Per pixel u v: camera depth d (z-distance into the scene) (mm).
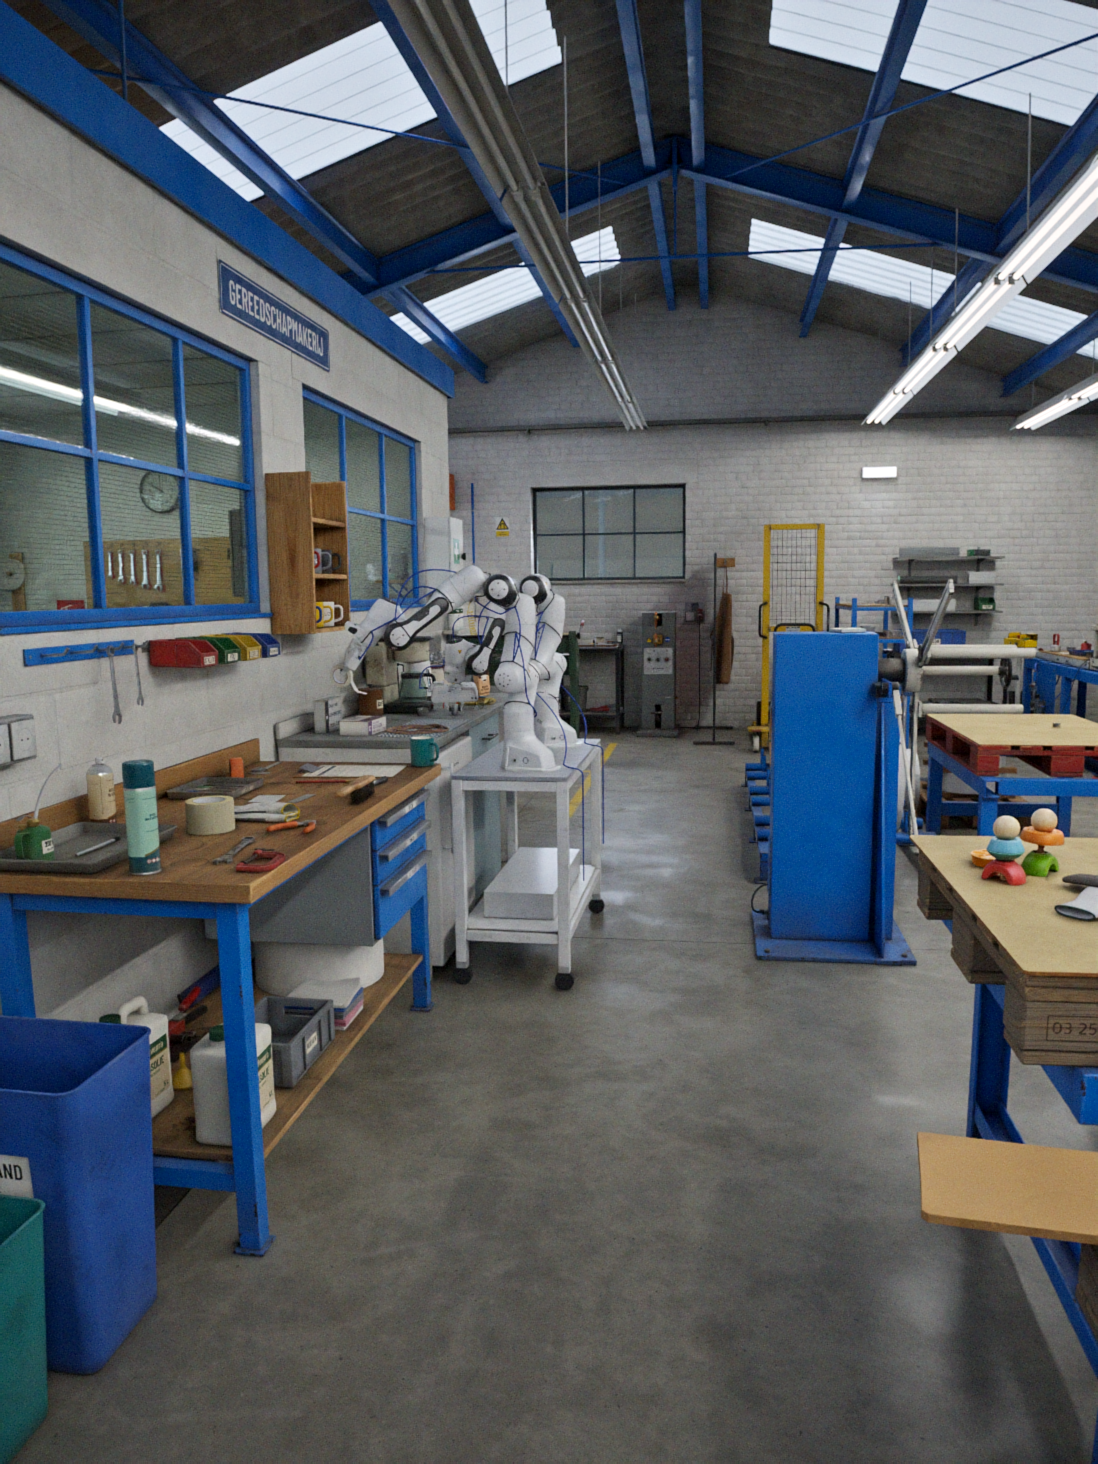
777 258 9002
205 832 2524
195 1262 2217
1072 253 6543
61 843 2446
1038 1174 1298
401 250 7155
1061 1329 1963
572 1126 2792
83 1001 2662
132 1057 1970
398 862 3201
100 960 2735
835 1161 2592
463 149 5723
